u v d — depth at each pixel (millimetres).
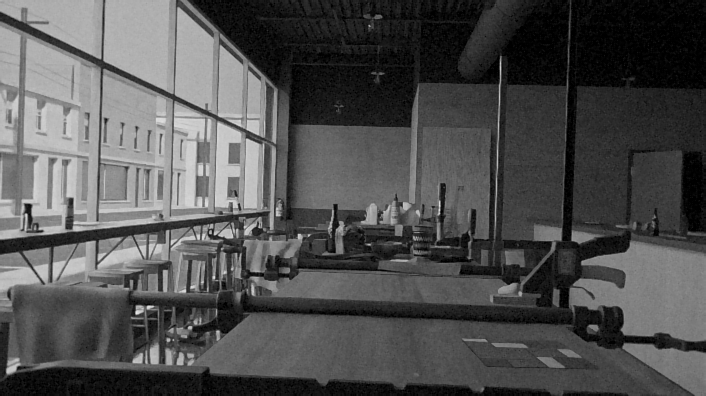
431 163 9965
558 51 9912
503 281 2300
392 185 13098
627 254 6034
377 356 1087
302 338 1205
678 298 4952
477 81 9981
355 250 2753
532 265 7997
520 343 1219
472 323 1407
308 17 9001
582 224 7884
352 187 13143
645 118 9839
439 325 1372
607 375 1013
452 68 10002
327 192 13171
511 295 1715
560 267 1685
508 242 3695
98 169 5080
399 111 13086
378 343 1184
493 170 9967
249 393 761
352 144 13141
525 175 9940
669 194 9113
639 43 9845
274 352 1091
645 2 9270
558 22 8776
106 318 1477
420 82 10030
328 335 1238
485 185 9899
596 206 9883
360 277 2149
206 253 6171
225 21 8704
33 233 3648
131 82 5743
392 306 1446
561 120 9909
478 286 2019
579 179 9896
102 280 4457
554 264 1687
